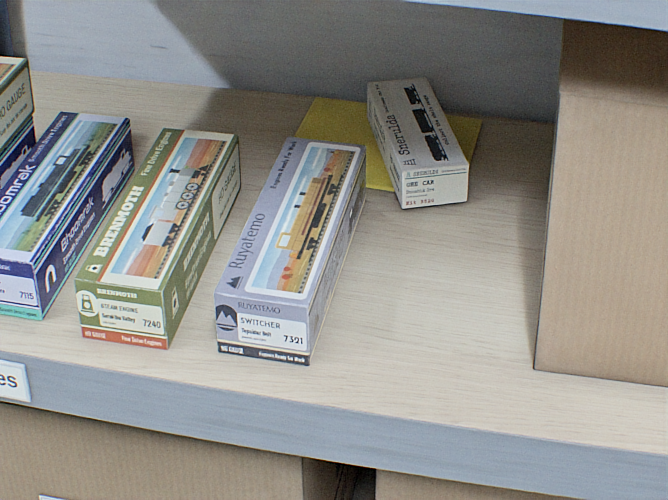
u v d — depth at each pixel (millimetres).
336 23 1350
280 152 1161
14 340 1023
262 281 992
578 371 982
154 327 1003
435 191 1179
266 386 977
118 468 1124
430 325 1041
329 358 1006
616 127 863
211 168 1137
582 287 940
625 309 941
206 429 1001
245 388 975
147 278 995
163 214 1073
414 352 1012
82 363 999
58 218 1069
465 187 1183
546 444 928
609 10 739
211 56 1407
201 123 1333
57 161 1151
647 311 938
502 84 1343
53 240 1053
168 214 1073
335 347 1017
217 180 1125
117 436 1101
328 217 1068
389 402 961
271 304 972
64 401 1024
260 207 1082
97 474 1135
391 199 1204
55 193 1104
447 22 1320
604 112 859
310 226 1057
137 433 1093
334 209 1079
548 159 1268
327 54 1373
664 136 858
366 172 1238
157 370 993
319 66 1383
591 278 934
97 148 1170
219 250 1133
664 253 908
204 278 1097
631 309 940
